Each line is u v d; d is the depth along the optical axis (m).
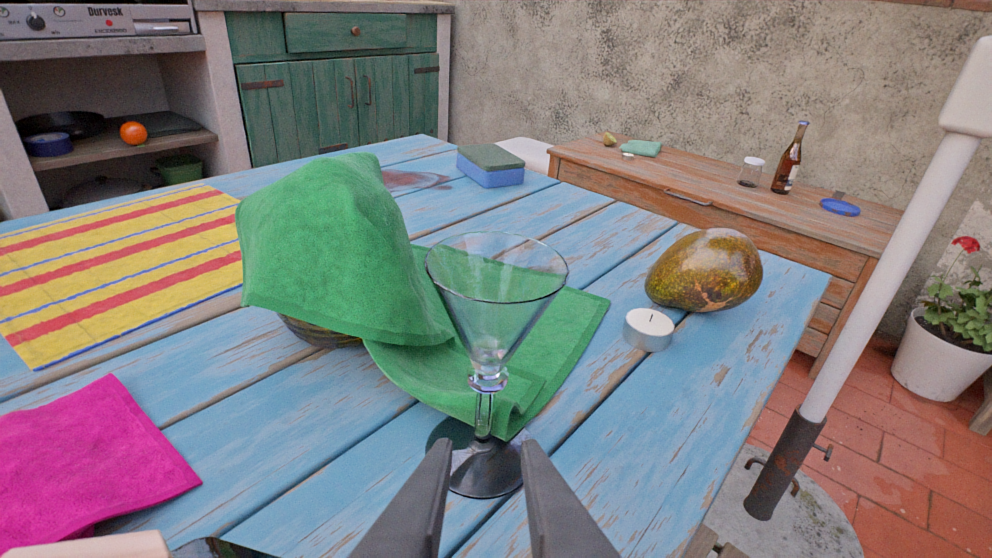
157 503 0.246
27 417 0.269
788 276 0.523
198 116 1.967
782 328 0.437
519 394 0.335
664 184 1.602
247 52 1.837
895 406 1.448
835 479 1.202
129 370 0.330
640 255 0.537
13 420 0.264
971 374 1.399
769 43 1.706
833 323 1.436
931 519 1.123
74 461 0.250
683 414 0.338
